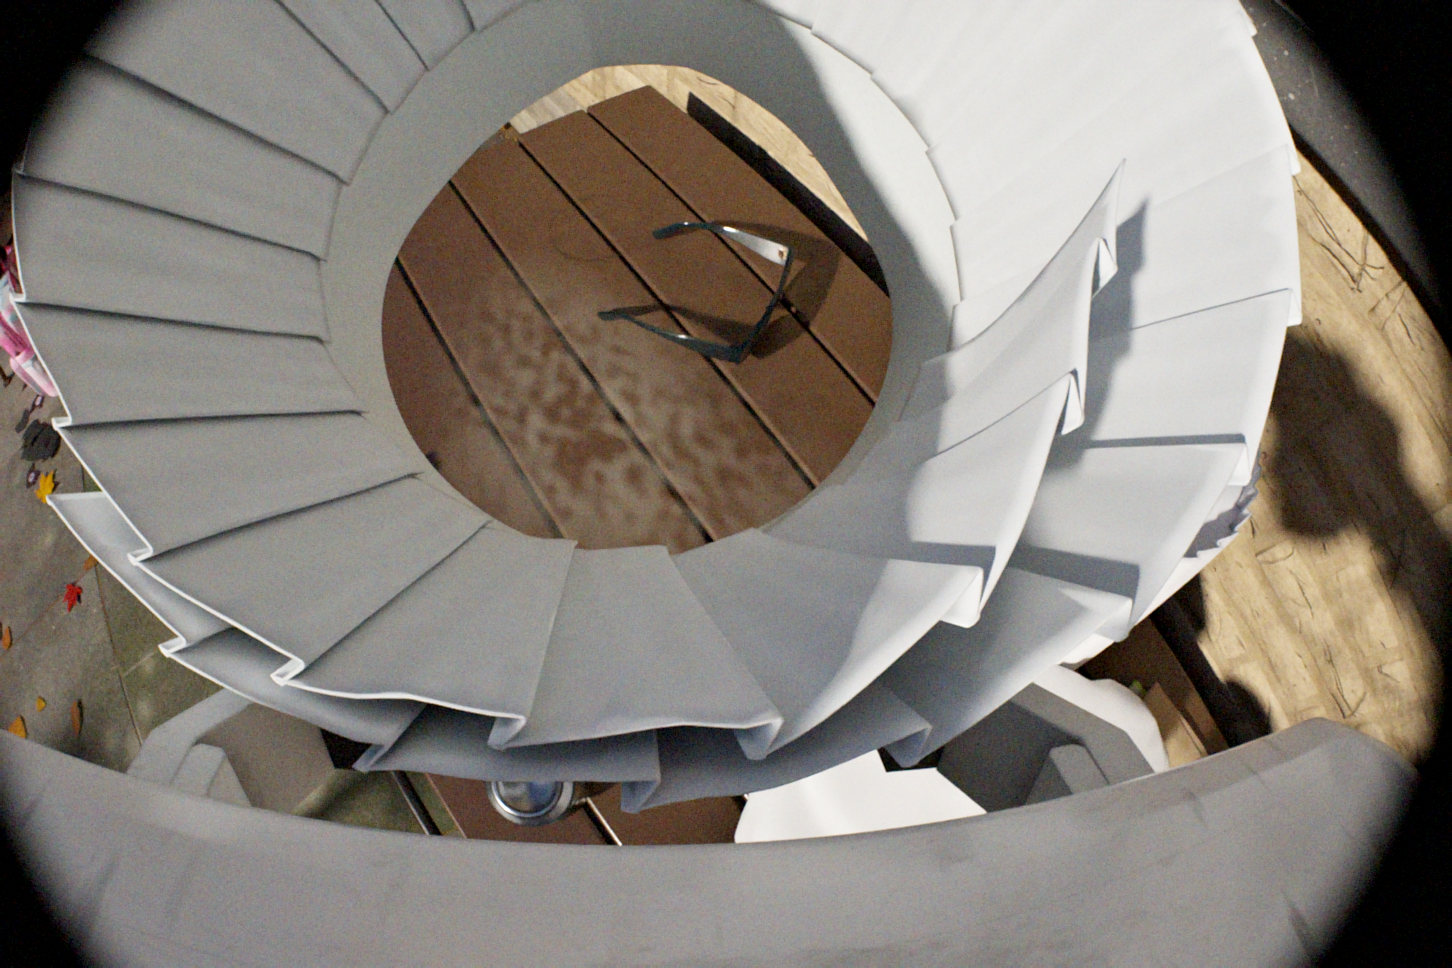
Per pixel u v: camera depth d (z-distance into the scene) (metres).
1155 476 0.080
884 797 0.325
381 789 1.018
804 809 0.333
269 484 0.099
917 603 0.070
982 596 0.064
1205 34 0.073
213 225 0.121
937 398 0.171
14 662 1.007
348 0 0.126
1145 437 0.091
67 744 0.961
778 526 0.187
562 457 0.599
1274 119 0.066
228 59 0.100
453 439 0.602
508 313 0.656
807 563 0.120
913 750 0.064
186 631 0.059
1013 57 0.135
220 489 0.083
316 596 0.077
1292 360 0.361
